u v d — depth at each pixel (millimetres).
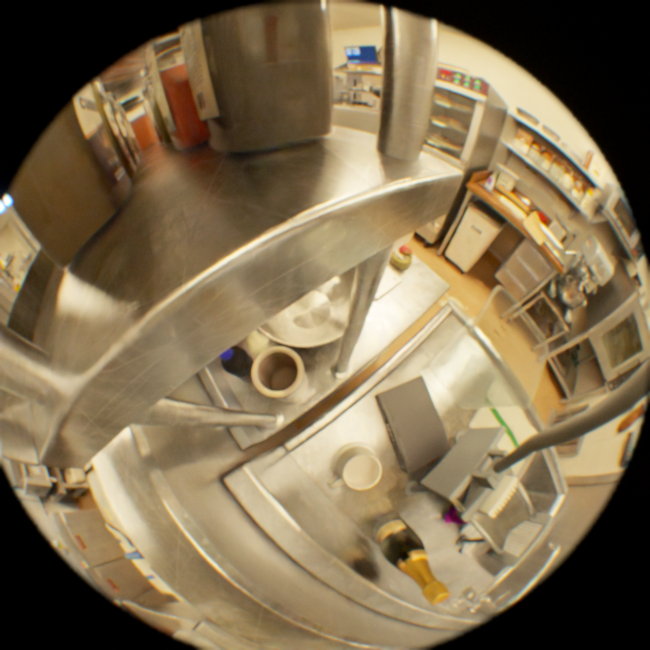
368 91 1258
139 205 70
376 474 360
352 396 478
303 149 76
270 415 409
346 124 194
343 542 226
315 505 295
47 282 63
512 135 574
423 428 415
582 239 557
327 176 59
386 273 604
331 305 577
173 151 135
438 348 536
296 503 245
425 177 63
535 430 384
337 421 475
